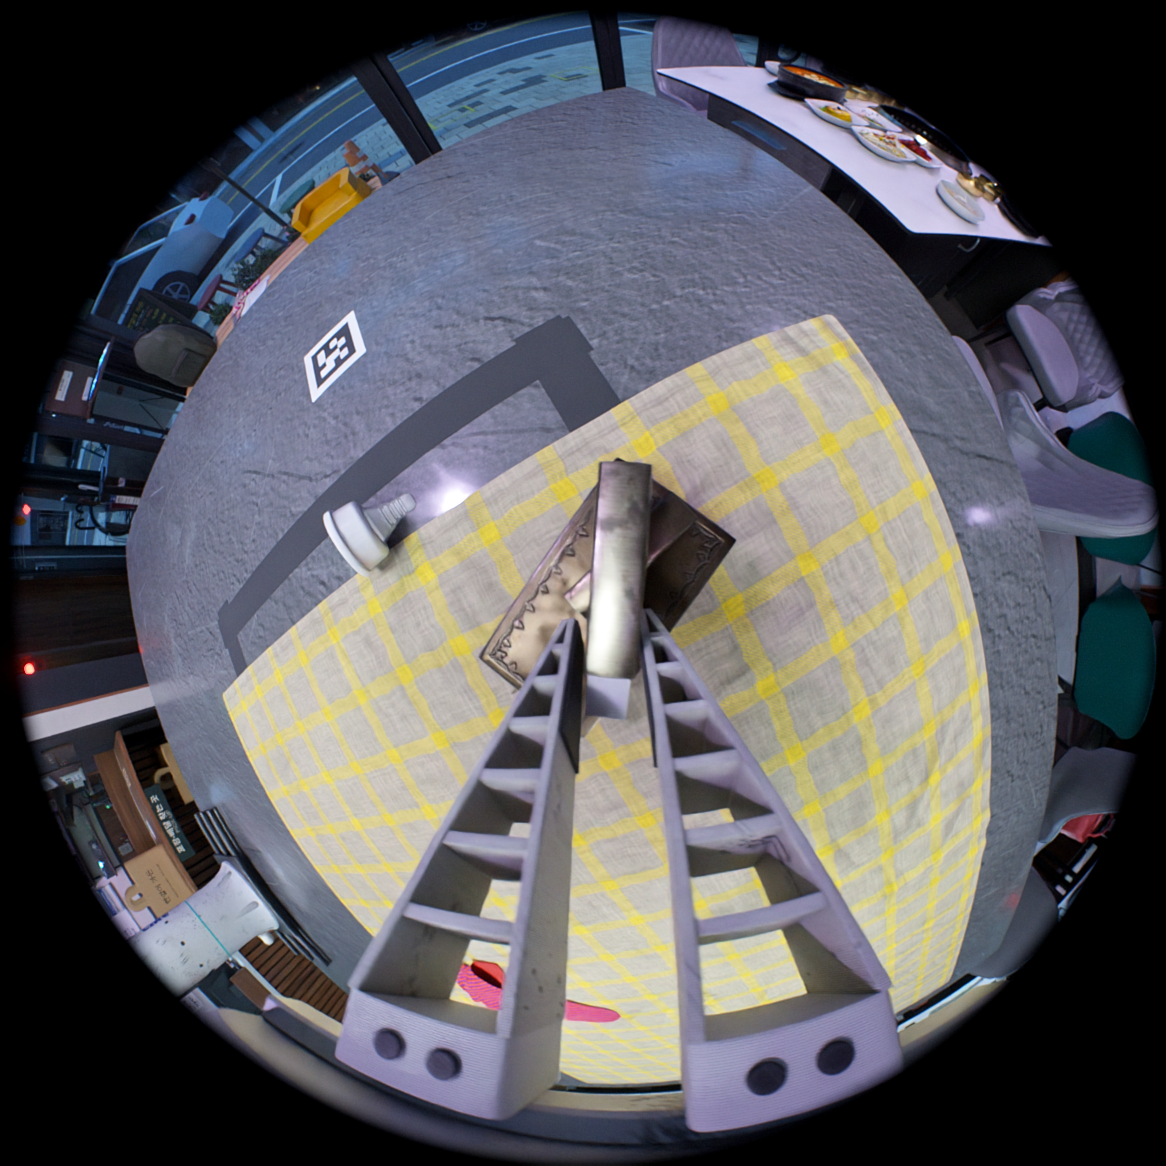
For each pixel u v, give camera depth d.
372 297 0.219
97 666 0.441
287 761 0.260
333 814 0.253
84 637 1.000
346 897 0.268
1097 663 0.331
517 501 0.206
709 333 0.182
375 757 0.236
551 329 0.197
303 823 0.266
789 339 0.173
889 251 0.500
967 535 0.159
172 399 0.902
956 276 0.623
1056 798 0.384
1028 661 0.147
